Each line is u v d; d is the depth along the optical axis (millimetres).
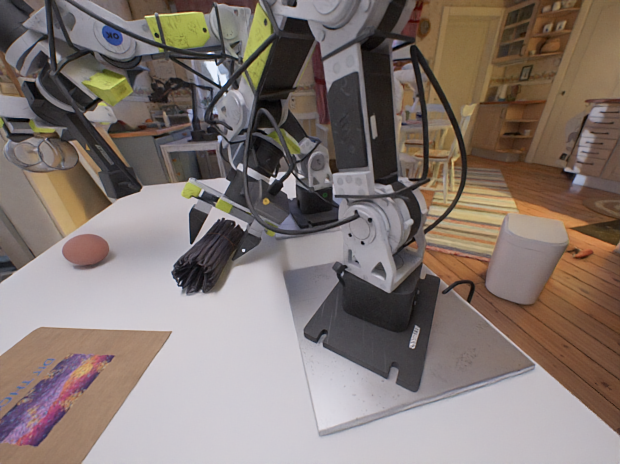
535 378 237
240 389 240
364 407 213
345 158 234
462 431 202
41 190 1364
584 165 2723
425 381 231
